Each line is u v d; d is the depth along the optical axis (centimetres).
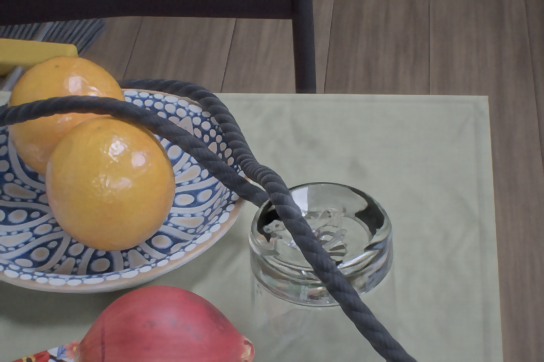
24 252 79.6
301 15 125.4
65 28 231.7
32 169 82.5
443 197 82.0
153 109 87.1
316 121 89.1
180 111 86.3
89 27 233.6
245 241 80.0
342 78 219.3
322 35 229.9
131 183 73.7
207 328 65.5
